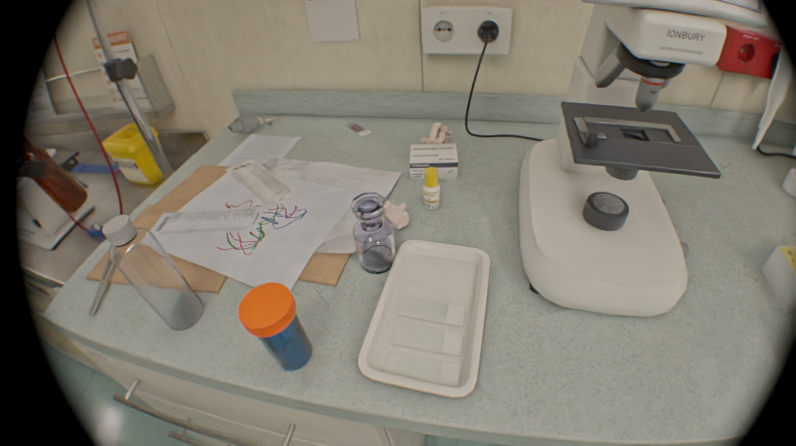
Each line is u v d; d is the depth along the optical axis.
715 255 0.436
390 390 0.334
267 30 0.715
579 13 0.600
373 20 0.671
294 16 0.688
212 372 0.351
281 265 0.456
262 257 0.467
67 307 0.413
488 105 0.730
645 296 0.347
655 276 0.354
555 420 0.303
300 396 0.332
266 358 0.364
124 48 0.757
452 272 0.440
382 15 0.662
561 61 0.661
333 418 0.363
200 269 0.458
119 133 0.805
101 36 0.551
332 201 0.555
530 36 0.642
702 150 0.322
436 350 0.362
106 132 0.965
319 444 0.471
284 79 0.785
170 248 0.481
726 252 0.438
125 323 0.397
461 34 0.627
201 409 0.484
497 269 0.443
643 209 0.435
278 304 0.307
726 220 0.486
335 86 0.777
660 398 0.307
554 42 0.641
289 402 0.344
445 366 0.346
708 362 0.327
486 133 0.713
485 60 0.687
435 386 0.321
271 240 0.490
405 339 0.374
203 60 0.782
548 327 0.377
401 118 0.784
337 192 0.573
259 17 0.698
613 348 0.352
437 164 0.580
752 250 0.436
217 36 0.738
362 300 0.417
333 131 0.752
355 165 0.645
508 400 0.321
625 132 0.381
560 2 0.594
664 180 0.568
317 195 0.569
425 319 0.391
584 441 0.289
